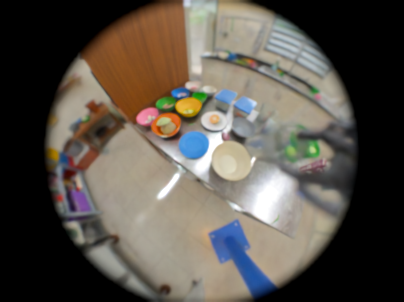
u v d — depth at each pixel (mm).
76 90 739
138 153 1328
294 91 898
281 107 1183
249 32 912
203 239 852
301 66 845
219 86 1595
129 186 1095
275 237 813
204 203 1039
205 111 609
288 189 375
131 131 1533
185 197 1067
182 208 1008
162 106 612
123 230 830
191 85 736
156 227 892
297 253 659
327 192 850
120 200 999
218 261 730
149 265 669
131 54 307
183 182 1151
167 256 744
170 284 575
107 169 1186
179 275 641
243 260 448
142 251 742
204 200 1055
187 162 440
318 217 784
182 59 561
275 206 343
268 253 729
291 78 1049
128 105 470
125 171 1188
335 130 78
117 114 1574
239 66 1116
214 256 760
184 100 576
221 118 564
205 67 1426
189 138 494
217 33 1154
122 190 1062
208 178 407
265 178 405
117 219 883
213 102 661
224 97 562
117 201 989
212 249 798
